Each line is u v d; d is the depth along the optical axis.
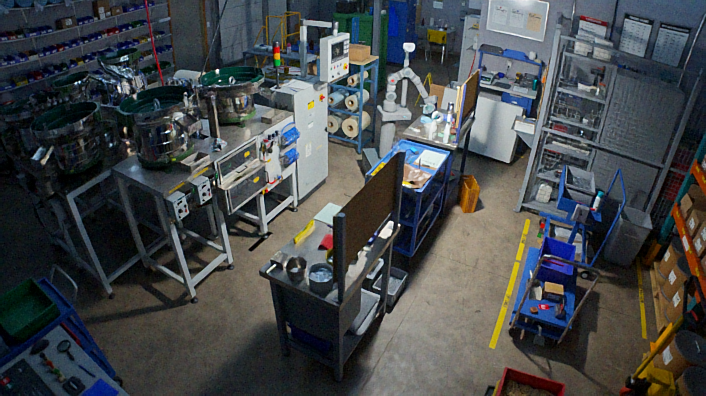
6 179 4.705
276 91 3.803
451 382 2.672
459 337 3.022
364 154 4.925
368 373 2.739
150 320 2.980
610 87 3.404
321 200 4.565
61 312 1.905
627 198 3.809
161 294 3.238
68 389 1.491
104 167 2.844
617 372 2.613
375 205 2.327
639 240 3.444
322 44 3.639
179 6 7.460
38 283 2.040
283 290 2.468
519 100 5.400
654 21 4.411
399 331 3.074
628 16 4.566
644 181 3.624
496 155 5.345
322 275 2.233
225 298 3.274
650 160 3.437
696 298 2.389
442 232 4.147
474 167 5.335
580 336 2.963
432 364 2.810
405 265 3.609
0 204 4.175
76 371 1.592
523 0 5.234
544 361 2.783
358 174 5.070
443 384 2.659
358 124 5.398
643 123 3.376
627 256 3.597
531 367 2.745
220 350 2.821
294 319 2.582
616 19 4.682
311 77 4.149
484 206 4.567
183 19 7.693
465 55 7.885
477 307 3.288
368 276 3.266
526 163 5.507
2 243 3.555
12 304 1.879
